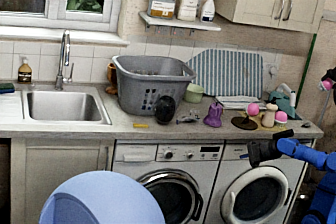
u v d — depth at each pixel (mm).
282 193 2664
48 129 1998
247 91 2831
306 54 3043
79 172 2186
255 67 2857
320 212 2150
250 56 2847
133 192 1433
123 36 2563
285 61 3010
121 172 2263
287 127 2528
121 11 2601
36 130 1968
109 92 2501
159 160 2301
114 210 1348
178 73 2485
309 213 2175
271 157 1984
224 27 2747
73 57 2510
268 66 2958
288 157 2598
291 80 3097
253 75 2850
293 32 2929
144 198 1449
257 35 2849
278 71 3026
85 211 1354
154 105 2301
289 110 2661
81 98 2450
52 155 2097
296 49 2997
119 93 2338
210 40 2756
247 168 2531
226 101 2671
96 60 2564
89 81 2605
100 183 1419
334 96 1781
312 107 3274
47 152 2081
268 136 2421
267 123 2450
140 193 1455
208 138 2292
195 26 2431
